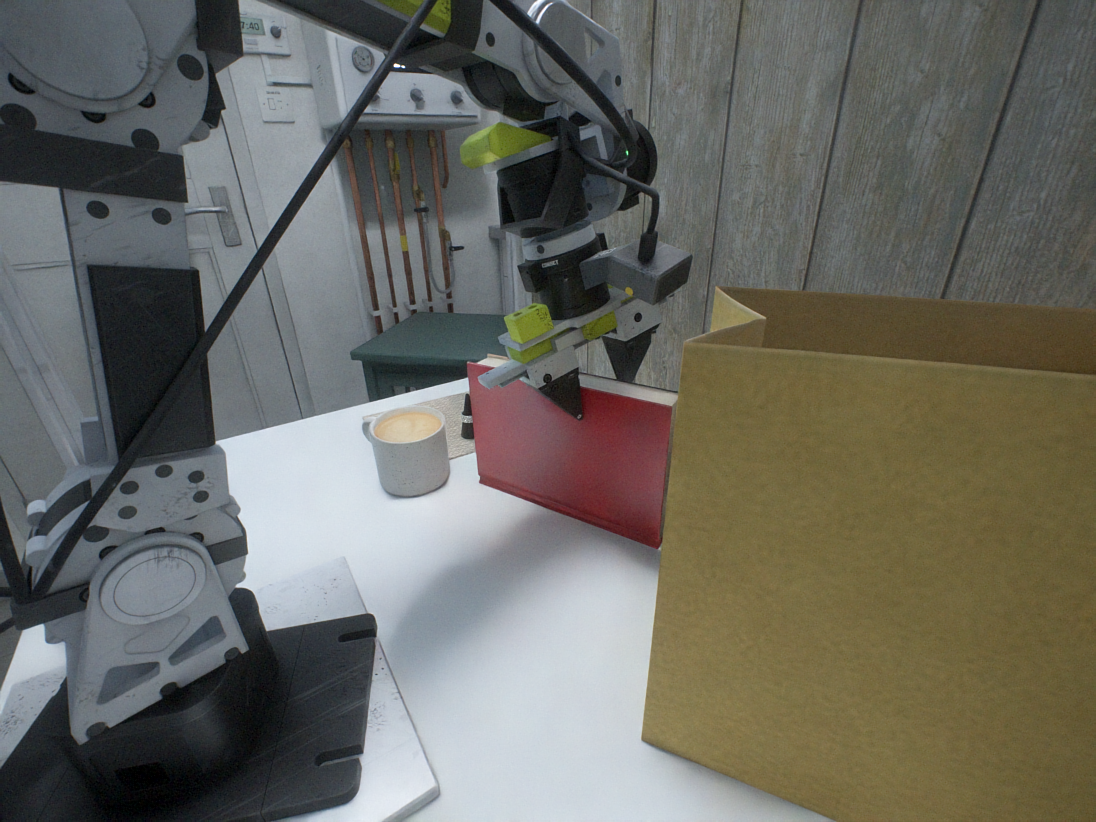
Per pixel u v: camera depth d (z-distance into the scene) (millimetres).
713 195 507
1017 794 226
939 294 368
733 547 237
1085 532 181
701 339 219
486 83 326
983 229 338
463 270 1876
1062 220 306
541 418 490
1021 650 203
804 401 201
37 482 1410
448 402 780
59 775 289
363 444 673
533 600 422
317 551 485
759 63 435
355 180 1516
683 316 582
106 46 174
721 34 457
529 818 281
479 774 302
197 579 250
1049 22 290
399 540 496
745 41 440
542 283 389
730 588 246
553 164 345
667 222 566
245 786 281
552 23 293
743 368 205
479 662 371
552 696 345
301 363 1681
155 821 267
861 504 207
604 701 341
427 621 406
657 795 289
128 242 202
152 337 212
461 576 450
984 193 333
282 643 367
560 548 479
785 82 421
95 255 196
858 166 391
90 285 195
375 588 440
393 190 1592
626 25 544
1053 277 316
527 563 462
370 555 478
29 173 174
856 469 203
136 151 193
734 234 498
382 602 425
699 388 214
